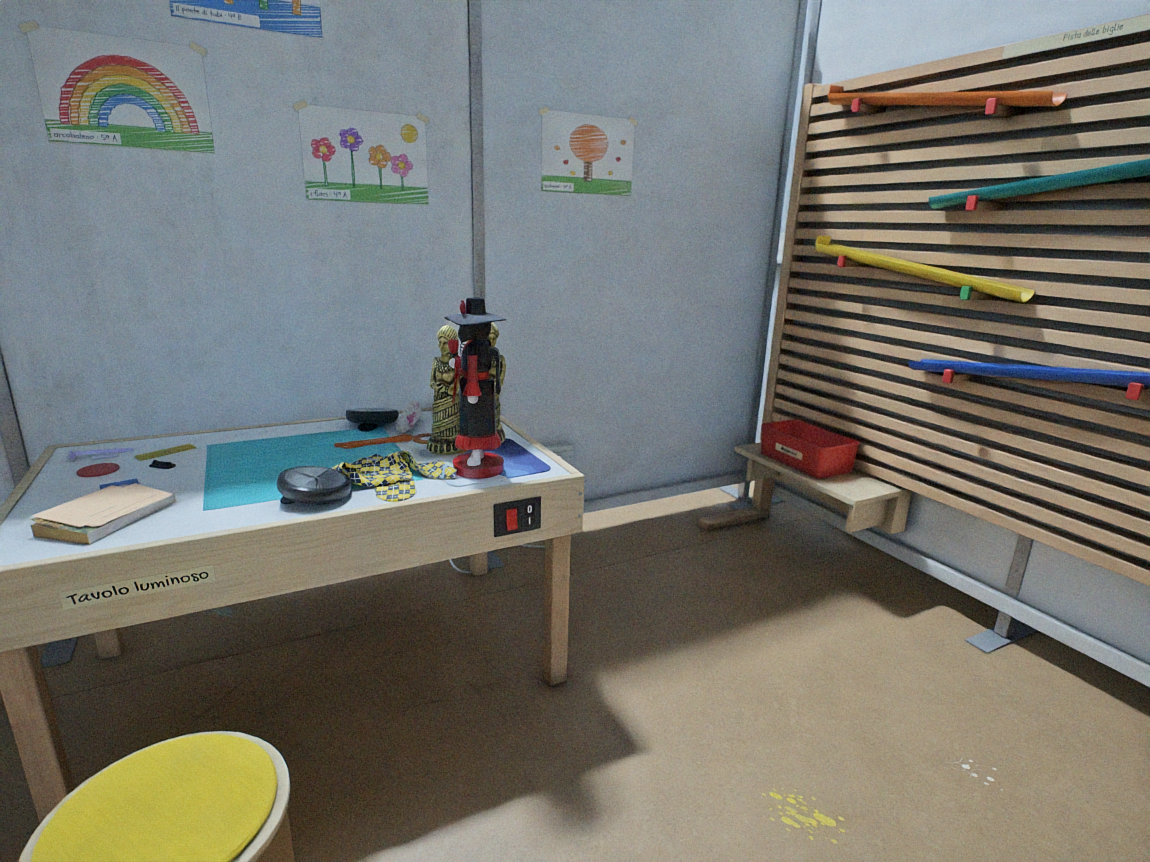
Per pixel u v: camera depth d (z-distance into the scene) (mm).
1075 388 1424
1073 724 1419
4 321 1366
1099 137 1332
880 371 1857
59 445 1408
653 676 1529
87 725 1330
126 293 1450
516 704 1426
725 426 2403
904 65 1774
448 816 1152
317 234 1593
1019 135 1504
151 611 1023
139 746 1282
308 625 1679
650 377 2181
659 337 2151
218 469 1309
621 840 1117
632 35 1815
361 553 1157
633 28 1811
